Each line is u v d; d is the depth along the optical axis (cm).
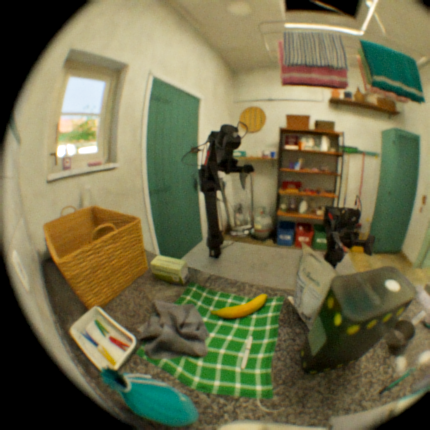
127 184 92.9
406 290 14.5
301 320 35.0
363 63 63.8
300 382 16.8
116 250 35.6
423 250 133.7
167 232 140.7
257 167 266.4
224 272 67.3
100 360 9.8
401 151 158.5
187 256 76.8
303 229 265.8
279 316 37.1
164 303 34.6
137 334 23.5
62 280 24.6
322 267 31.0
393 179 171.6
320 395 12.3
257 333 31.4
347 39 113.2
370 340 14.7
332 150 209.1
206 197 71.9
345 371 16.7
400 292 14.6
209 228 73.3
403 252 178.0
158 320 28.8
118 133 77.4
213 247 77.8
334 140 223.7
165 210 137.1
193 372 18.3
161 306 32.7
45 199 30.4
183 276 47.3
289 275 66.1
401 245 184.8
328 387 13.9
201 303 40.2
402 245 185.8
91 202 63.9
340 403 8.6
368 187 224.3
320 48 61.7
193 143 169.1
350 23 90.0
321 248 230.1
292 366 21.4
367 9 49.6
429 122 111.9
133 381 6.8
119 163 83.4
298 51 66.2
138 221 45.3
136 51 62.4
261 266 72.9
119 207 87.0
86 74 40.0
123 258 38.4
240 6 79.5
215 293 45.1
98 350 11.8
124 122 79.7
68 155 44.4
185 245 170.3
